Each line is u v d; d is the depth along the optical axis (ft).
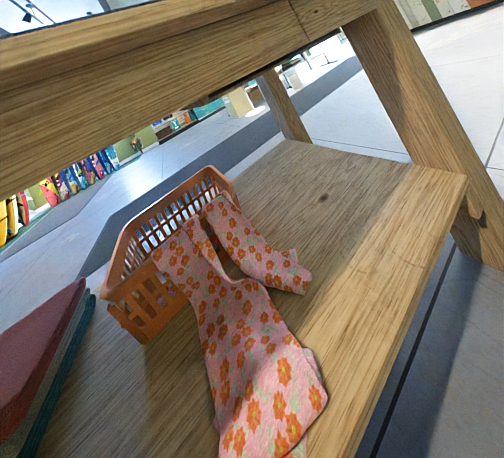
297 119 2.940
